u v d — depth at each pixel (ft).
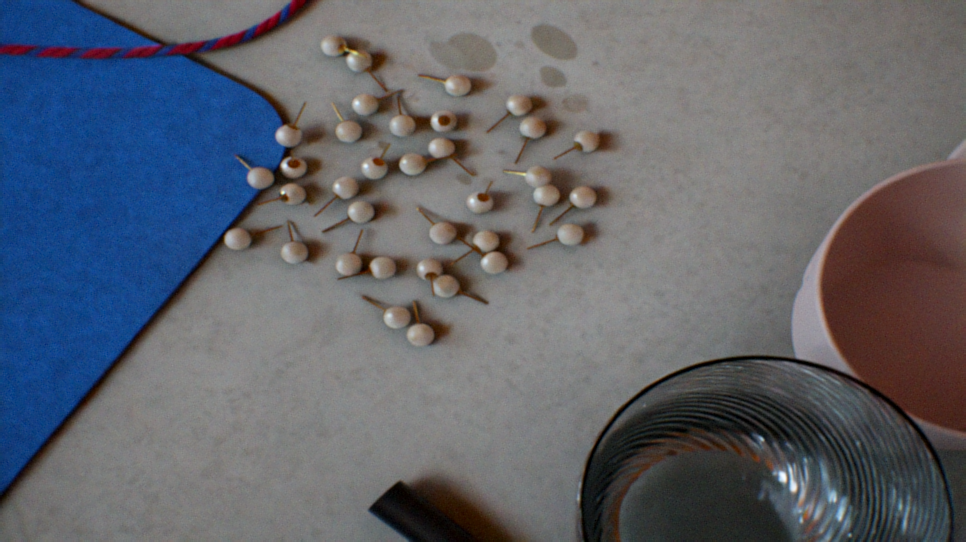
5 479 1.388
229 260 1.469
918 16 1.554
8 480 1.388
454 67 1.535
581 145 1.482
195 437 1.413
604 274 1.465
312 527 1.387
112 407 1.422
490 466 1.405
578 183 1.495
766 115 1.519
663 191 1.492
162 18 1.552
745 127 1.514
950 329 1.423
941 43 1.544
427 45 1.543
